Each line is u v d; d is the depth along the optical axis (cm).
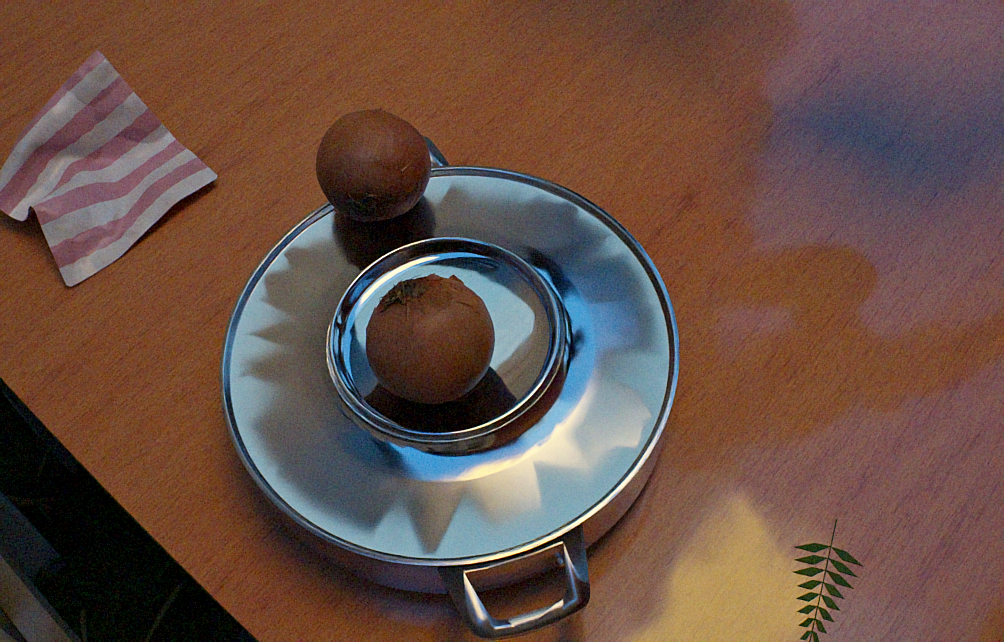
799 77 86.1
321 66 89.6
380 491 61.5
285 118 86.4
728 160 81.5
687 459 68.0
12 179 80.0
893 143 81.8
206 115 87.2
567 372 64.7
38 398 73.0
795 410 69.5
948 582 62.3
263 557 65.8
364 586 64.5
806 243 76.8
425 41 90.5
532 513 60.3
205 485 68.7
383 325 59.6
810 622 61.6
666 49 88.5
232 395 65.6
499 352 65.7
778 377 70.9
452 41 90.3
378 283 68.5
